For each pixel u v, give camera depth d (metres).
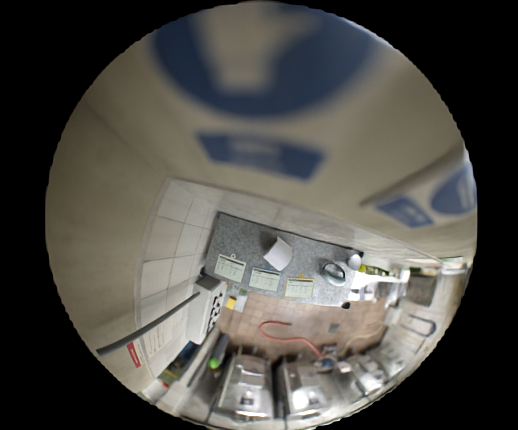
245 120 0.070
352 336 1.499
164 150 0.136
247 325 1.767
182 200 0.353
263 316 1.814
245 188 0.219
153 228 0.253
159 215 0.268
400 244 0.195
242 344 1.638
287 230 0.565
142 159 0.168
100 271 0.089
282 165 0.114
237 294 1.132
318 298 0.482
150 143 0.117
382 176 0.074
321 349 1.498
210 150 0.116
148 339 0.173
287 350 1.563
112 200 0.122
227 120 0.072
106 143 0.069
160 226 0.279
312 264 0.527
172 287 0.361
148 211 0.229
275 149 0.095
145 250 0.227
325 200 0.167
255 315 1.823
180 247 0.394
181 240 0.394
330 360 1.123
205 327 0.505
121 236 0.155
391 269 0.671
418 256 0.234
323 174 0.113
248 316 1.819
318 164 0.095
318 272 0.516
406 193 0.065
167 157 0.157
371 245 0.335
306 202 0.198
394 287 0.992
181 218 0.371
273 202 0.229
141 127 0.080
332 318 1.711
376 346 1.111
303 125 0.062
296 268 0.526
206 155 0.128
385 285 1.194
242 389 0.524
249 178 0.175
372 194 0.104
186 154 0.141
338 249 0.538
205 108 0.061
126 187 0.150
